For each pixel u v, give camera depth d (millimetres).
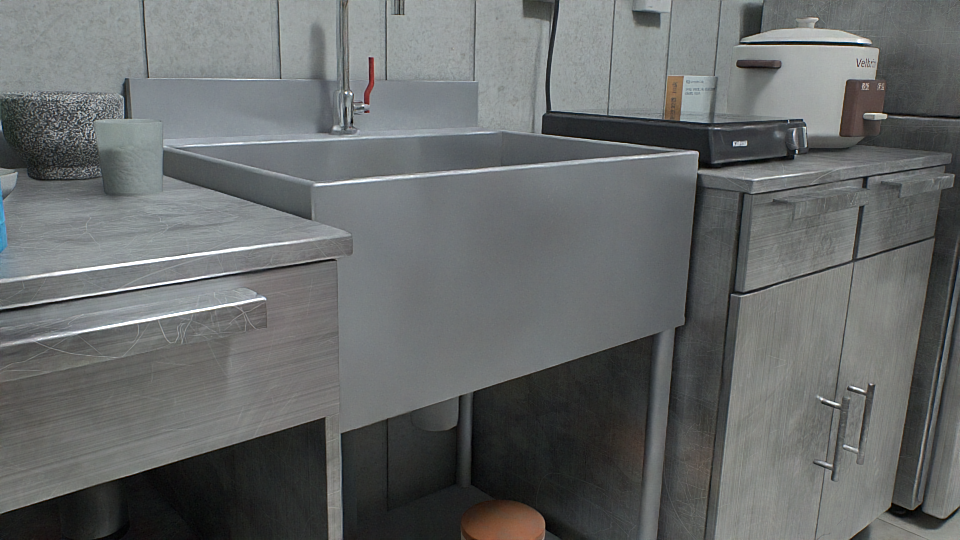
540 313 949
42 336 490
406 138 1246
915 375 1703
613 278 1028
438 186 810
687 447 1198
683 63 1829
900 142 1660
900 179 1347
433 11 1349
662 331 1149
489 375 913
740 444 1181
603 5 1618
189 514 1016
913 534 1725
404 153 1249
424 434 1528
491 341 904
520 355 940
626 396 1275
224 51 1129
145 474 1136
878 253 1386
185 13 1084
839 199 1160
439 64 1379
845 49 1381
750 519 1252
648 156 1027
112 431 562
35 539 986
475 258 863
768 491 1275
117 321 520
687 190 1097
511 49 1480
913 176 1393
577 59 1599
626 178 1005
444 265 836
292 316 639
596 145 1220
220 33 1120
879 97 1430
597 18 1614
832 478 1342
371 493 1470
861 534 1720
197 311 550
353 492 1364
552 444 1422
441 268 834
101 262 540
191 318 548
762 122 1231
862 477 1534
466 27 1401
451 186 821
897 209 1390
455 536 1410
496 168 859
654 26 1736
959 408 1647
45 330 500
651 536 1229
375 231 770
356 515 1384
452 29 1382
